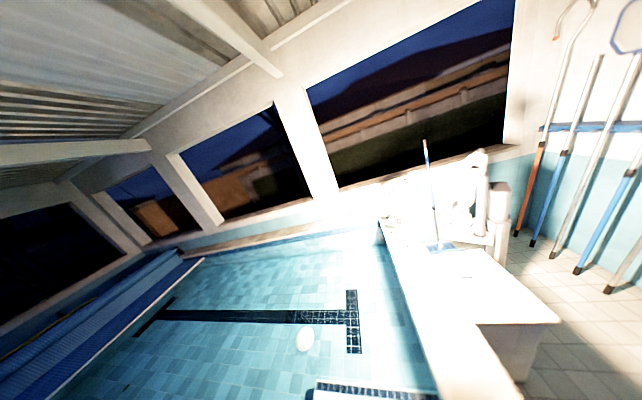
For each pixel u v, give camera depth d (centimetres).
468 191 128.5
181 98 192.8
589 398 97.4
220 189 643.4
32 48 95.5
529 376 111.2
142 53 123.9
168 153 251.3
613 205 119.8
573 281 147.1
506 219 118.5
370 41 155.2
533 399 103.3
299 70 175.0
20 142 169.5
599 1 112.9
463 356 77.0
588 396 98.0
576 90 135.0
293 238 254.9
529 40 141.1
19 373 169.3
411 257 136.7
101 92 145.4
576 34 122.2
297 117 196.8
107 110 171.2
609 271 144.6
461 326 86.8
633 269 130.4
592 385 100.6
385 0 141.7
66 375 165.2
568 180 155.9
